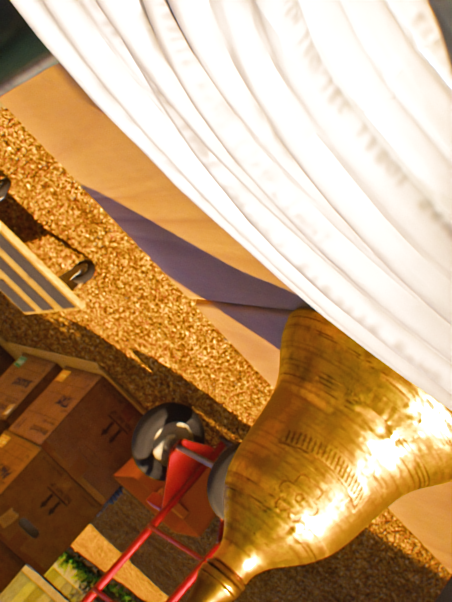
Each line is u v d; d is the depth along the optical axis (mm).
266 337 512
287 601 6860
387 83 205
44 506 5460
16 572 5486
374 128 205
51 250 4583
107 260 4187
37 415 5719
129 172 474
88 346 5378
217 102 209
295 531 436
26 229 4591
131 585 12302
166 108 220
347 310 230
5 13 413
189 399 4866
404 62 204
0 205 4592
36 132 514
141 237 524
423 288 209
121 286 4305
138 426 4849
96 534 10916
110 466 5544
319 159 207
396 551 4518
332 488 435
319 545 440
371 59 203
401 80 206
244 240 243
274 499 435
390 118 205
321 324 443
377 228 209
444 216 207
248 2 189
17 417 5984
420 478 447
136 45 206
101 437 5525
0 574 5463
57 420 5508
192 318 4026
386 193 206
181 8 191
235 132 212
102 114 448
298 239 228
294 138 206
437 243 205
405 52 204
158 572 9909
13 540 5426
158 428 4849
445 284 208
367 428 435
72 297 4222
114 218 530
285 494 434
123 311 4545
